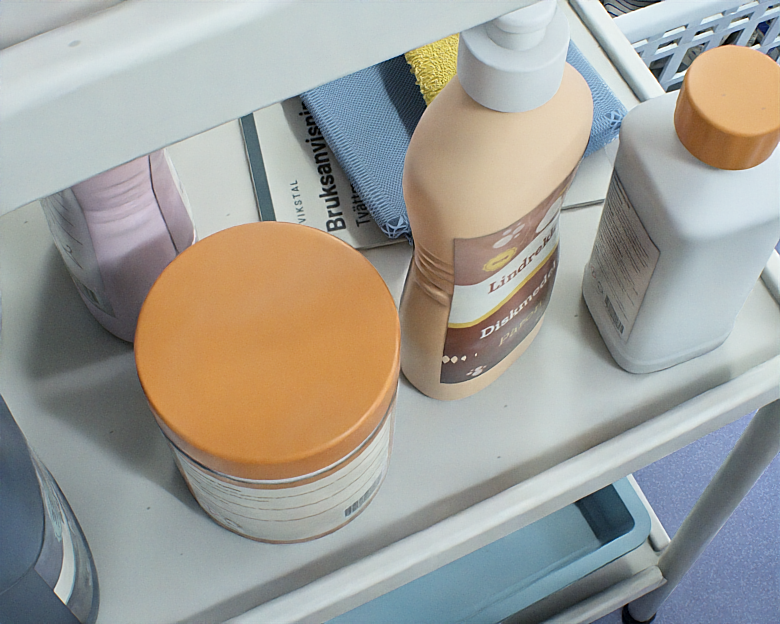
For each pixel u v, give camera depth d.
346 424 0.445
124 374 0.567
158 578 0.526
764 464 0.674
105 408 0.559
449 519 0.523
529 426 0.558
